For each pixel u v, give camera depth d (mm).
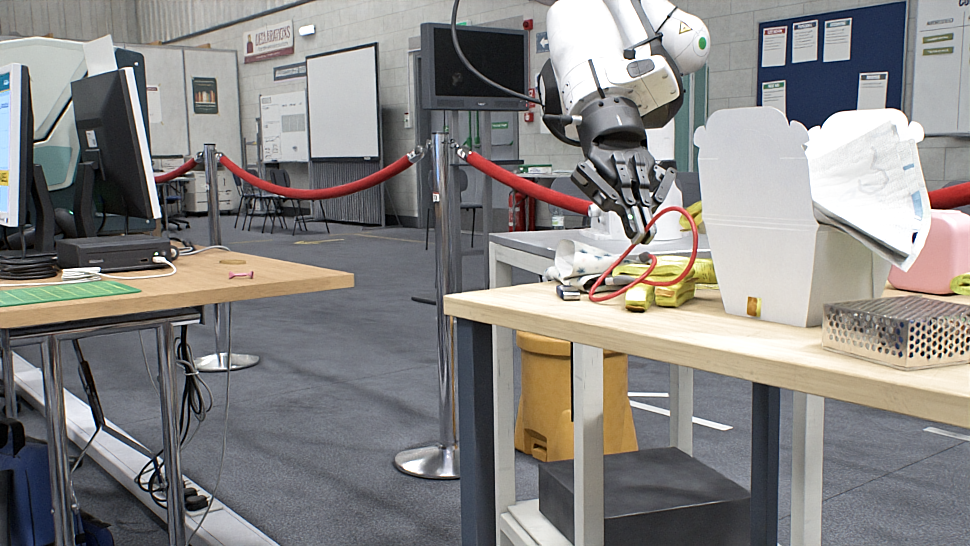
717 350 735
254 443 3035
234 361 4125
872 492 2511
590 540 1460
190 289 1500
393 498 2524
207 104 15218
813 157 933
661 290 919
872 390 634
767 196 807
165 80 14774
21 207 1800
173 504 1599
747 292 857
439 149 2662
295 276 1636
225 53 15330
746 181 823
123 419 3352
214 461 2865
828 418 3192
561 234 1775
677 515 1599
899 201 837
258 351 4466
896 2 6526
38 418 3393
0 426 1823
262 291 1557
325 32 13024
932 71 6374
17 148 1784
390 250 9038
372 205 11828
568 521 1699
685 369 1964
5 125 1833
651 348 791
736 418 3208
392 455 2883
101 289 1502
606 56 1071
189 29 17019
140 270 1769
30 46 2182
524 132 9830
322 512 2437
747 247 842
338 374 3962
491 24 10092
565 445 2700
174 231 11904
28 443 1793
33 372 3929
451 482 2637
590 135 1039
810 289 795
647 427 3122
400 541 2245
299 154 13336
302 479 2688
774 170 794
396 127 11808
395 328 4982
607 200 1002
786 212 794
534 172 9039
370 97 11605
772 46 7333
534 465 2765
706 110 7327
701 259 967
